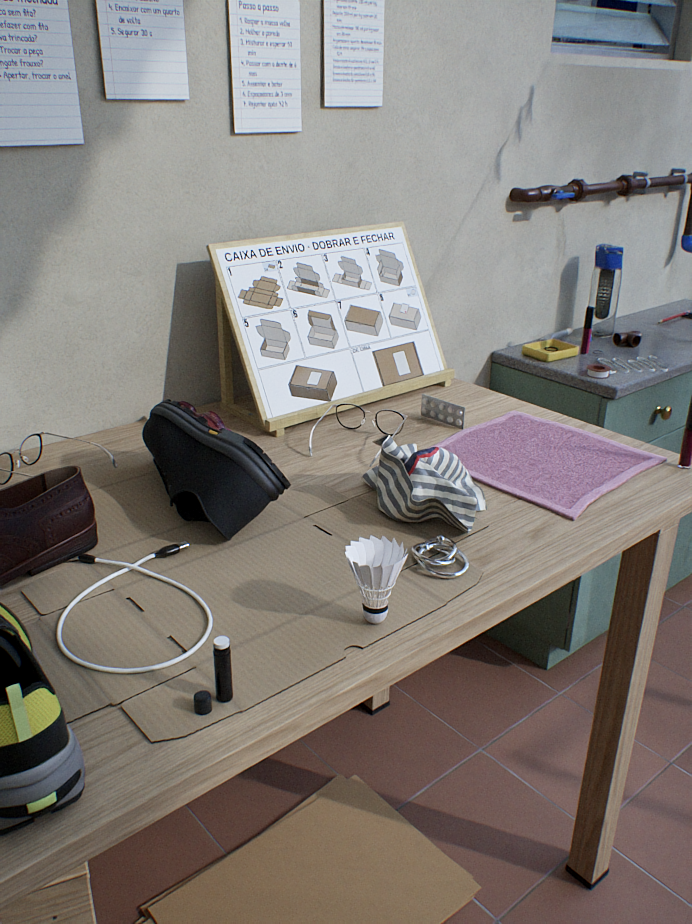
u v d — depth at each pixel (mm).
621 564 1294
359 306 1489
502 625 2210
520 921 1481
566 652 2167
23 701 585
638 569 1272
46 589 919
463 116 1673
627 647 1327
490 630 2251
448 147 1674
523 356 1938
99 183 1232
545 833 1658
